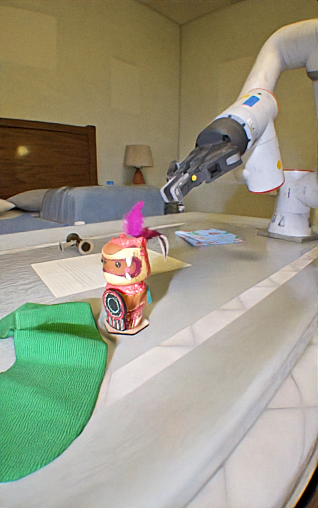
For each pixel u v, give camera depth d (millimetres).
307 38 523
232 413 202
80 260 603
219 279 496
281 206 857
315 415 213
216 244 779
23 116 1814
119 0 2090
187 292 436
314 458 181
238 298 414
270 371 249
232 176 556
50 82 1887
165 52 2602
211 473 154
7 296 413
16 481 142
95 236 883
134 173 2413
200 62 2606
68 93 2008
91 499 137
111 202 1191
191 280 490
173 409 207
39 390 213
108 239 838
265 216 2468
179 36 2686
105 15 2044
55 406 200
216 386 232
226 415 200
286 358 268
